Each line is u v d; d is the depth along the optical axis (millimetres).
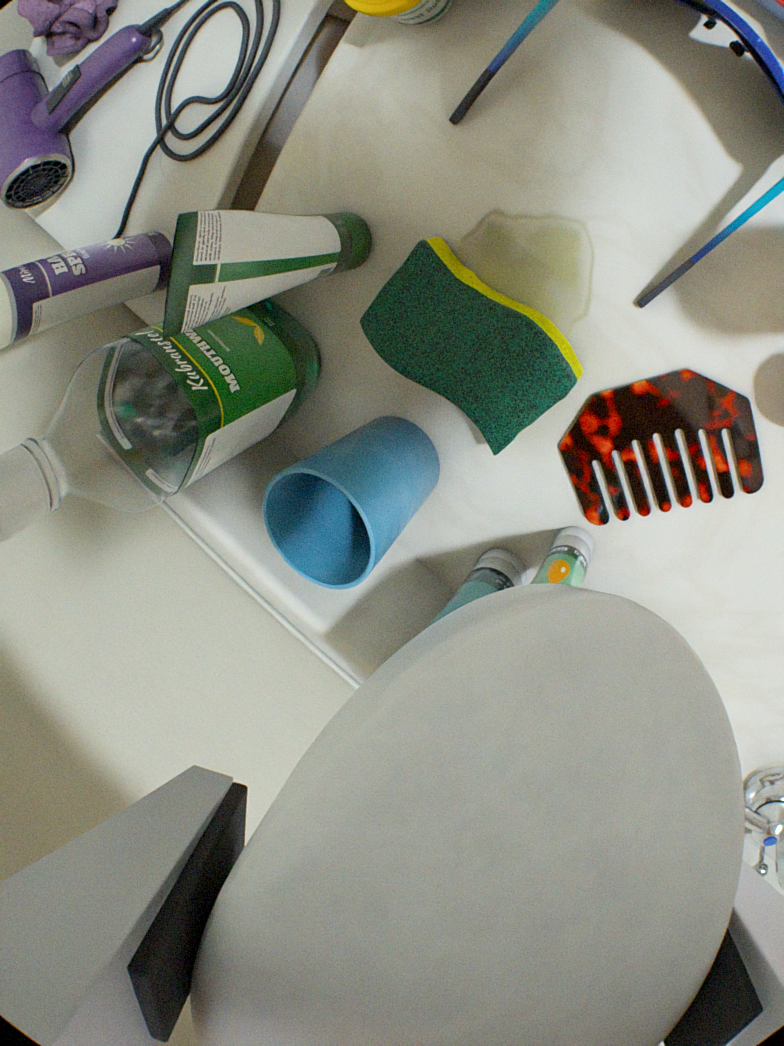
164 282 413
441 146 266
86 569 312
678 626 333
